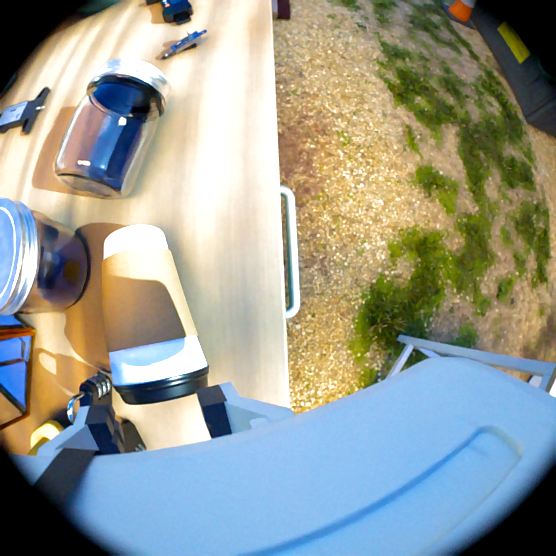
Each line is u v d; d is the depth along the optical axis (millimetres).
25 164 210
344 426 65
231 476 51
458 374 76
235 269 220
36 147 213
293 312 335
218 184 225
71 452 51
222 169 226
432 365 85
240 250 222
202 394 105
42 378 195
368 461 51
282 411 88
